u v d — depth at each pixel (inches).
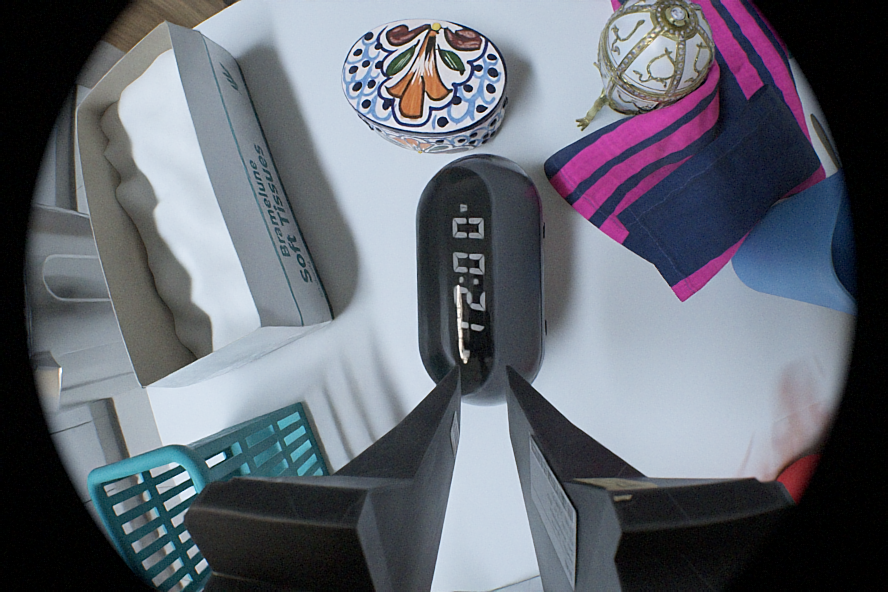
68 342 22.52
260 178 9.27
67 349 22.48
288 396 10.55
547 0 9.19
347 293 10.21
